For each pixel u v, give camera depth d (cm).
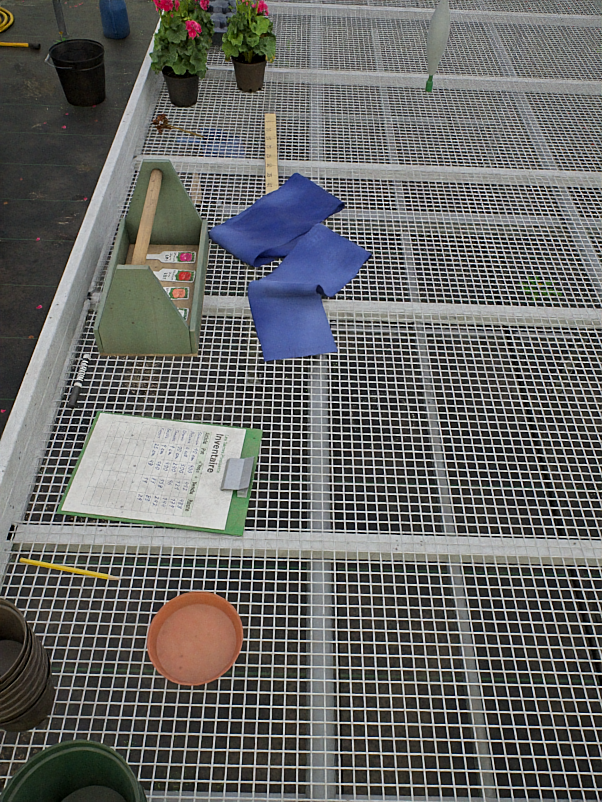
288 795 96.0
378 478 216.5
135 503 116.3
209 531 113.5
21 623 82.4
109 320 132.1
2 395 233.7
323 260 160.6
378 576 194.3
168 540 113.3
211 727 166.5
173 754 162.3
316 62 244.4
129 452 123.3
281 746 164.3
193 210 156.3
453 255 294.3
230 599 188.3
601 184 194.9
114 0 415.0
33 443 123.0
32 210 305.3
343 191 324.2
